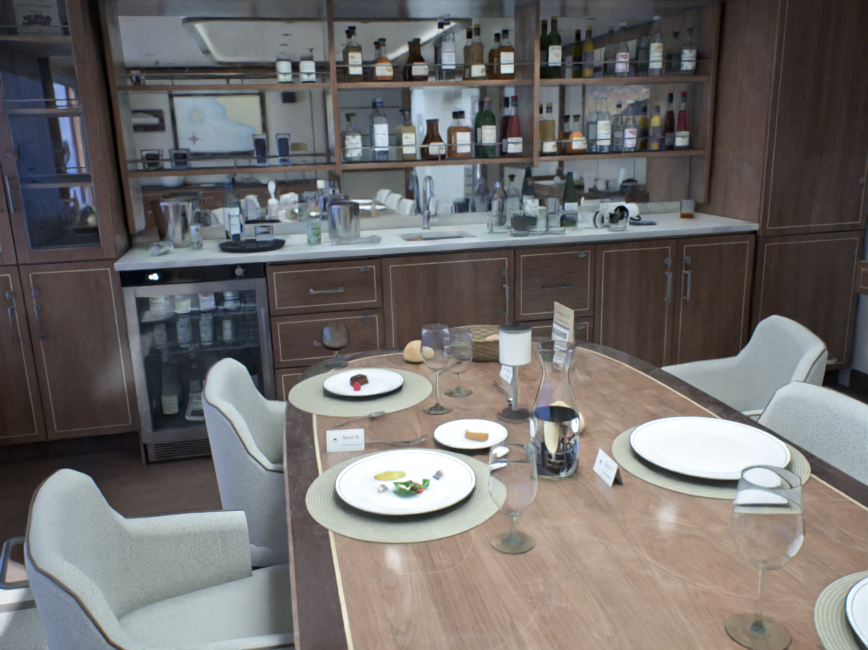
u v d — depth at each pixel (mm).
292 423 1796
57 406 3365
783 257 3781
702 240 3661
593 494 1411
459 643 1017
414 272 3386
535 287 3531
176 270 3165
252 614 1523
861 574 1142
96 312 3305
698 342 3794
